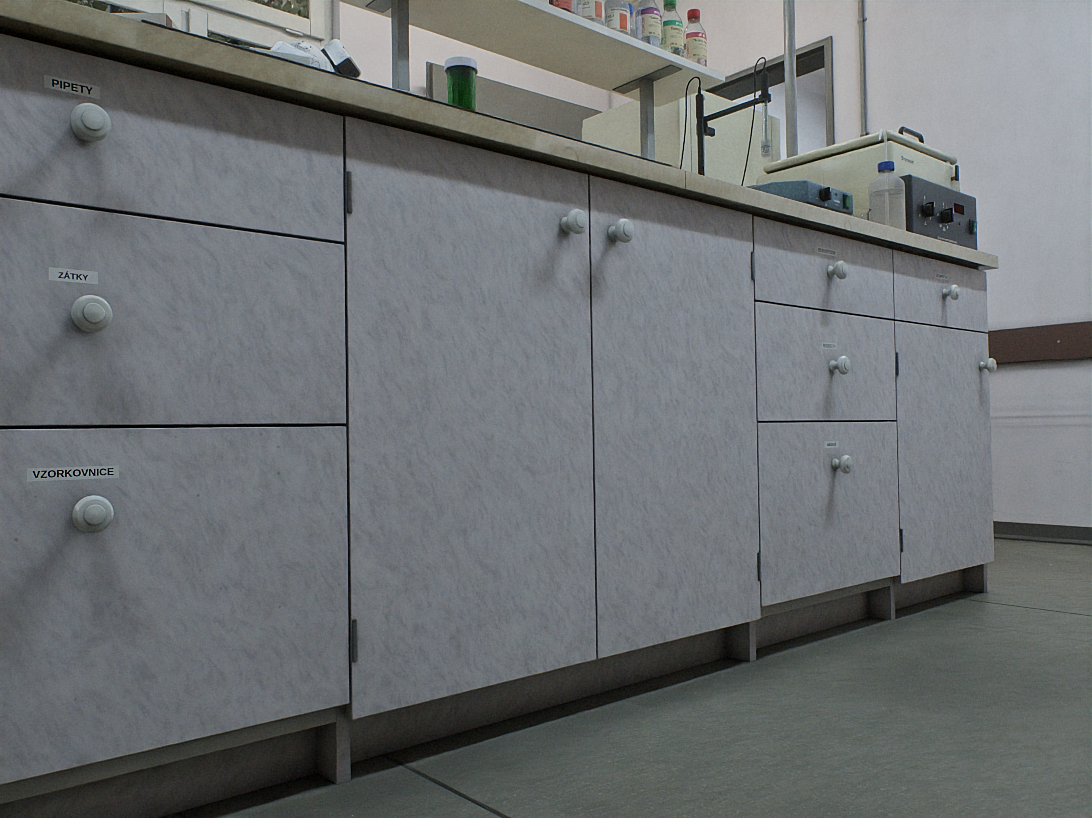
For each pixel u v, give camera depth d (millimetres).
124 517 866
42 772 814
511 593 1175
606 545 1291
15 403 808
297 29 3563
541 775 1043
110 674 854
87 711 840
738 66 4028
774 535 1559
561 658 1229
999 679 1407
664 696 1346
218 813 952
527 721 1240
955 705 1280
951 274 2029
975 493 2079
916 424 1903
